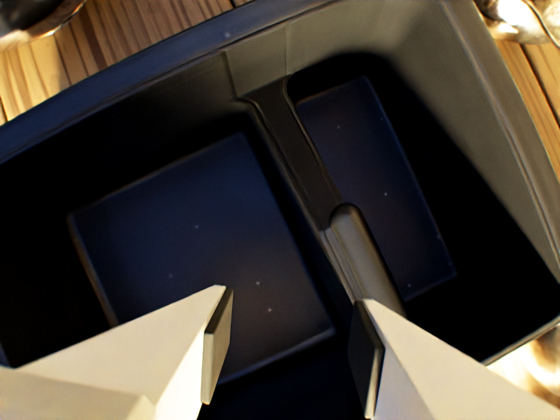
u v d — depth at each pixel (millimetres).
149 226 263
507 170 176
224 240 263
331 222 183
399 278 264
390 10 193
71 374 59
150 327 82
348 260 181
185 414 75
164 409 59
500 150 175
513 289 205
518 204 178
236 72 191
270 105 215
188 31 167
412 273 264
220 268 263
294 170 199
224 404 237
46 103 165
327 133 266
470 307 217
